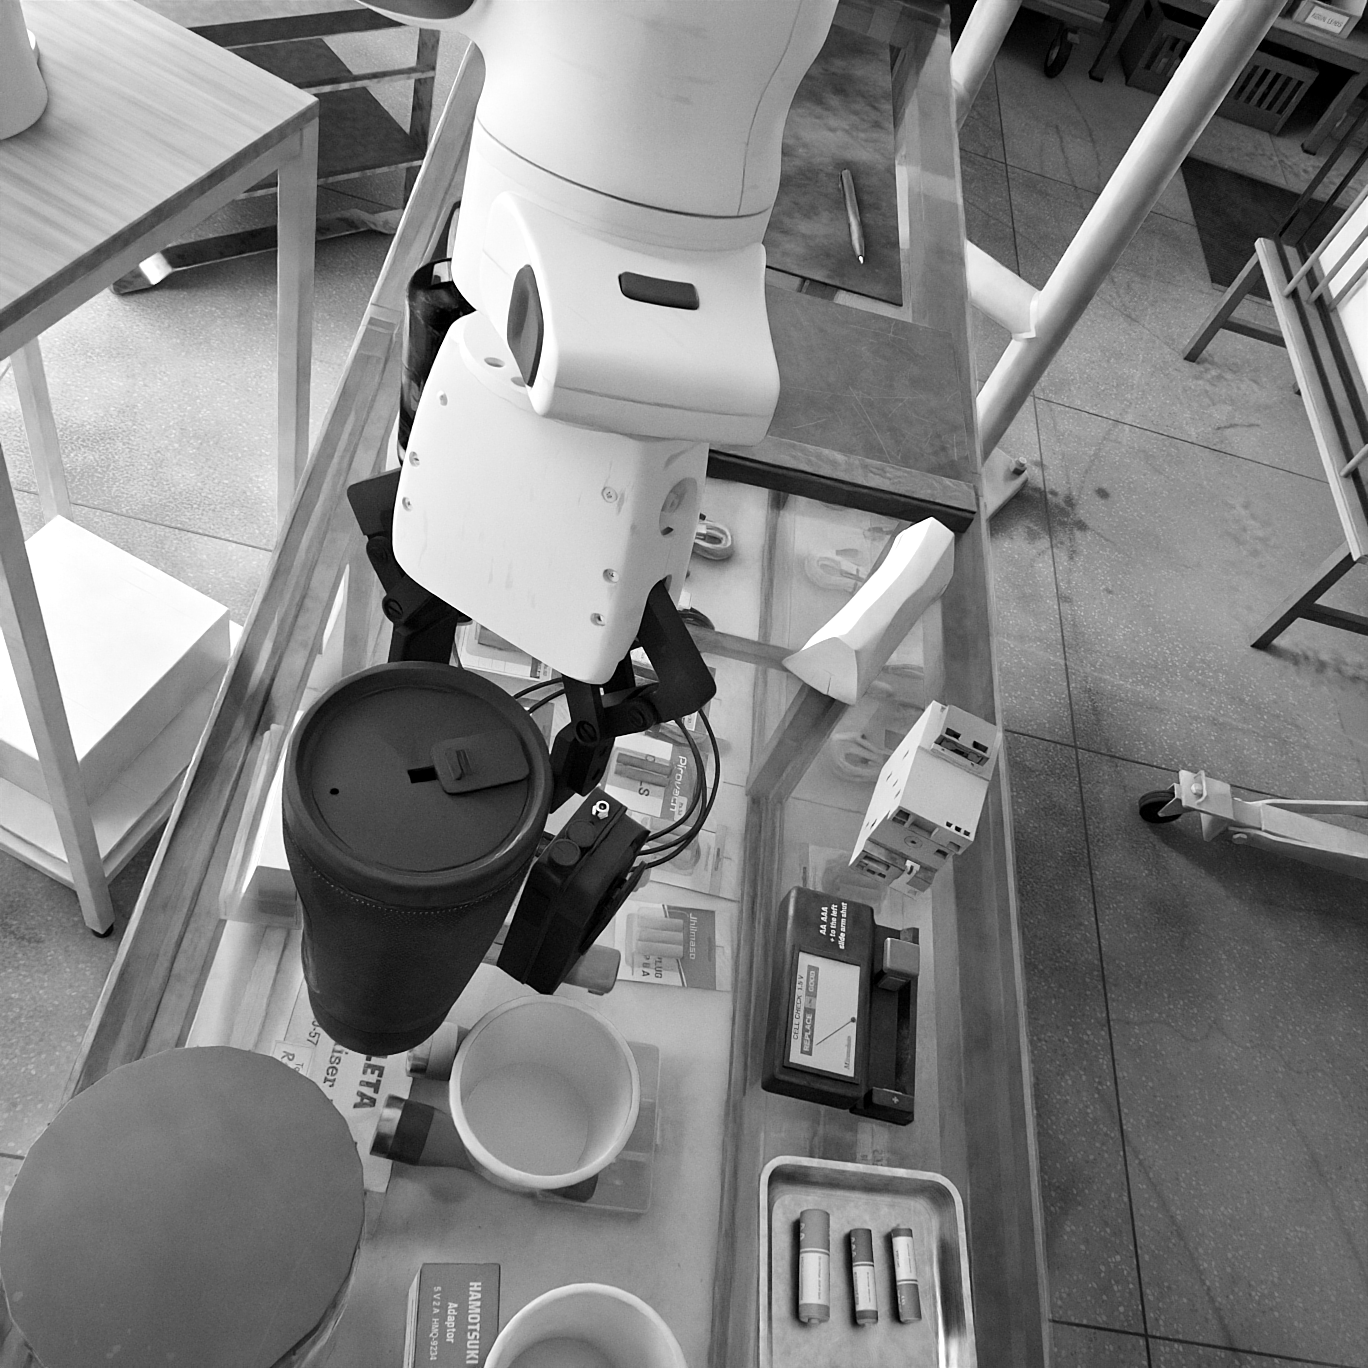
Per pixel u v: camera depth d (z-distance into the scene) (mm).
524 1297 1018
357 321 2213
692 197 323
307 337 1202
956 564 919
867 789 1939
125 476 1888
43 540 1492
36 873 1521
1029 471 2498
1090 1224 1638
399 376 879
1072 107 3465
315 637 740
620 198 322
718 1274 1058
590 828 560
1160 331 2931
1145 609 2358
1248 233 3327
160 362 2034
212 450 1962
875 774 1960
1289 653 2401
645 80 305
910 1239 604
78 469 1872
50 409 1470
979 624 891
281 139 993
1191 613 2388
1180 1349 1577
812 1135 1603
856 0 1397
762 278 343
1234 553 2530
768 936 1252
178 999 602
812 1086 622
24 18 970
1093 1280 1597
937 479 918
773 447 889
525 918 581
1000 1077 693
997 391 2223
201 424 1985
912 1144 1633
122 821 1430
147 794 1457
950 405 973
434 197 994
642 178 317
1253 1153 1764
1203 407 2800
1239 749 2215
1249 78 3711
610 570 400
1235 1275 1654
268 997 1078
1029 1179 664
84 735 1368
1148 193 1890
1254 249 3285
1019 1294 628
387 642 1339
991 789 808
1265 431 2814
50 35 967
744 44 301
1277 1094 1831
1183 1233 1667
